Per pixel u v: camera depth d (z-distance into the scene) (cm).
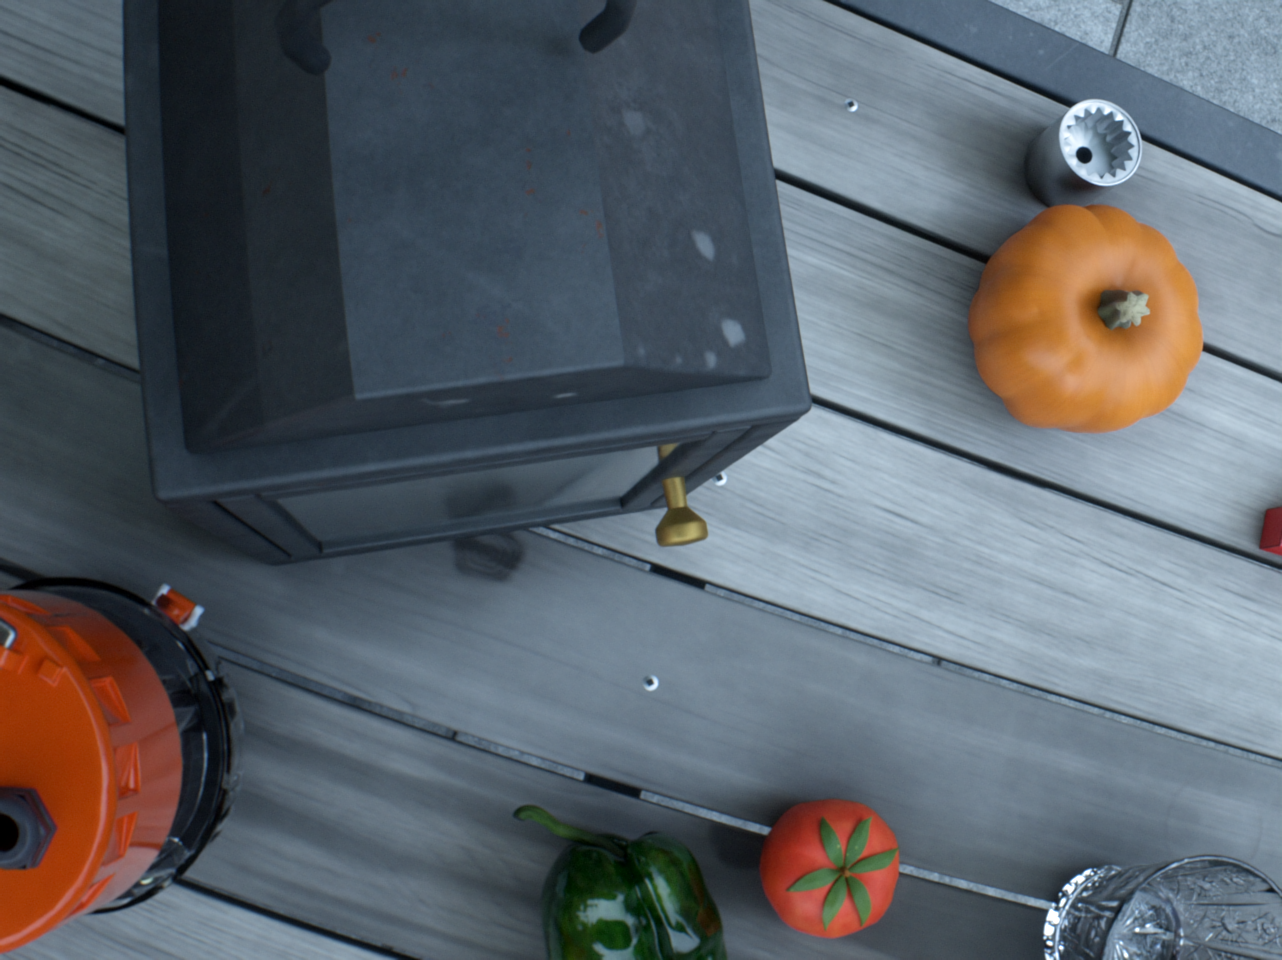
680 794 62.0
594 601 62.3
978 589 69.4
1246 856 71.9
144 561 54.8
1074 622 70.9
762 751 63.8
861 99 72.0
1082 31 163.9
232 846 53.9
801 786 64.2
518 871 58.5
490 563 60.8
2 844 30.7
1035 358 66.2
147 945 51.5
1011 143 74.8
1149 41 167.2
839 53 72.1
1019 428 71.9
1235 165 79.9
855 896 59.7
